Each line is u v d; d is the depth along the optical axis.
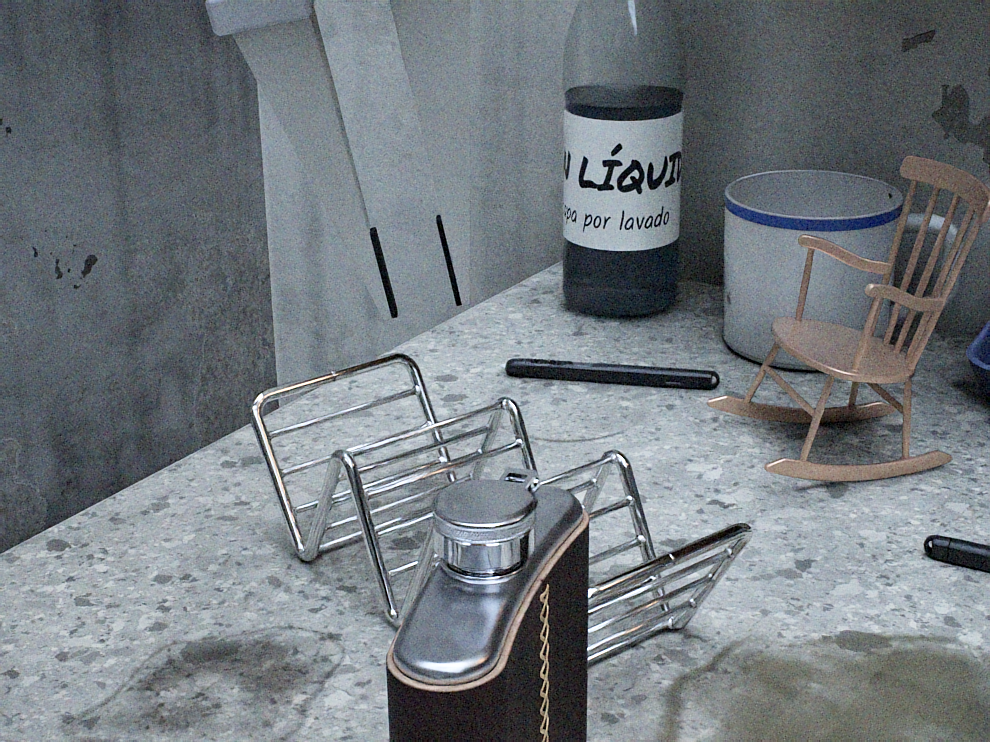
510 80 0.946
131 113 2.361
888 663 0.544
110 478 2.478
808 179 0.828
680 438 0.714
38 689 0.536
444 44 0.484
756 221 0.764
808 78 0.842
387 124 1.009
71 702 0.529
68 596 0.592
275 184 1.079
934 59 0.801
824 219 0.749
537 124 0.946
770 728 0.510
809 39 0.835
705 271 0.915
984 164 0.805
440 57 0.486
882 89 0.821
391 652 0.364
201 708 0.525
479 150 0.975
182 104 2.445
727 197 0.785
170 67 2.408
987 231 0.815
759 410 0.720
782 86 0.852
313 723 0.516
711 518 0.644
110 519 0.649
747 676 0.537
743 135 0.874
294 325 1.112
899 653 0.549
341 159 0.503
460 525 0.376
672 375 0.764
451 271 0.526
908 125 0.820
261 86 0.489
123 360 2.450
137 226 2.417
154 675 0.543
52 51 2.213
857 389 0.719
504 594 0.378
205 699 0.529
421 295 1.039
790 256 0.760
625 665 0.545
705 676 0.539
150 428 2.531
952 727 0.509
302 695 0.531
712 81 0.873
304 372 1.121
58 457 2.377
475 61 0.956
